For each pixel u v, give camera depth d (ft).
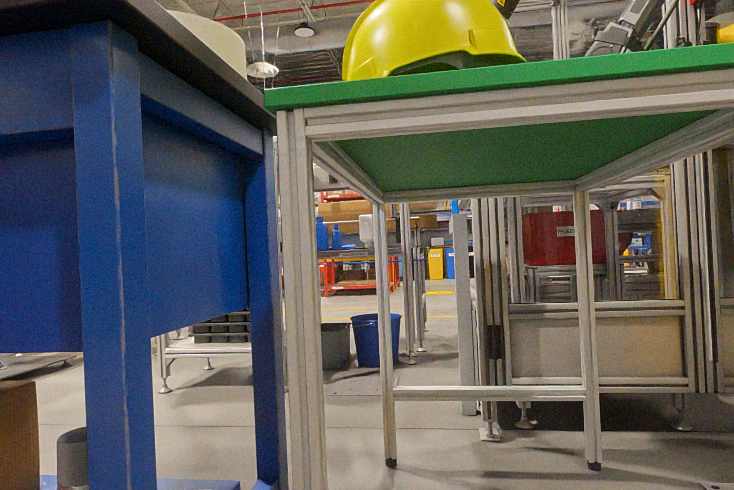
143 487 1.701
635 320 4.716
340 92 1.691
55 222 1.856
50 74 1.693
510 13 3.253
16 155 1.883
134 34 1.770
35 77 1.703
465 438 4.966
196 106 2.248
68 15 1.613
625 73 1.555
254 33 28.878
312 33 27.643
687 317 4.579
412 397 4.368
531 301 6.988
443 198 4.328
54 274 1.857
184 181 2.424
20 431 2.715
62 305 1.851
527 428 5.106
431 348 9.474
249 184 3.115
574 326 4.803
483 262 4.910
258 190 3.105
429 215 9.577
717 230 6.469
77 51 1.659
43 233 1.864
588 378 4.144
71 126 1.682
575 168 3.532
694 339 4.607
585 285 4.171
